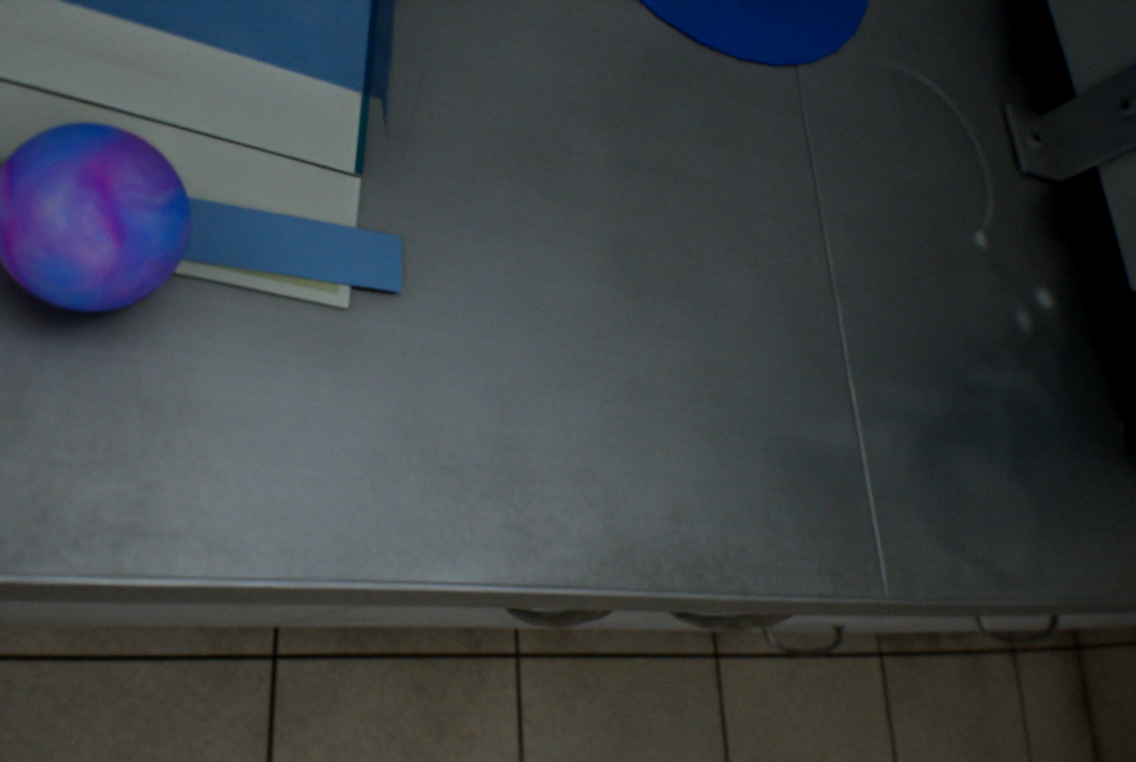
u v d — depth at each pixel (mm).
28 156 172
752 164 301
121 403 197
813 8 340
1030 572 293
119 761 963
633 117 286
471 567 217
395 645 1117
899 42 357
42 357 194
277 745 1030
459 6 272
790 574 254
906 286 312
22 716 941
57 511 185
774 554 254
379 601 235
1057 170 369
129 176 174
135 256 175
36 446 188
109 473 192
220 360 208
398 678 1106
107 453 193
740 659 1307
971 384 310
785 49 326
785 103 318
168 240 180
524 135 266
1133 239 341
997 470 301
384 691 1095
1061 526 306
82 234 169
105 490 190
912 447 289
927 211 330
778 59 322
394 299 231
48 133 176
